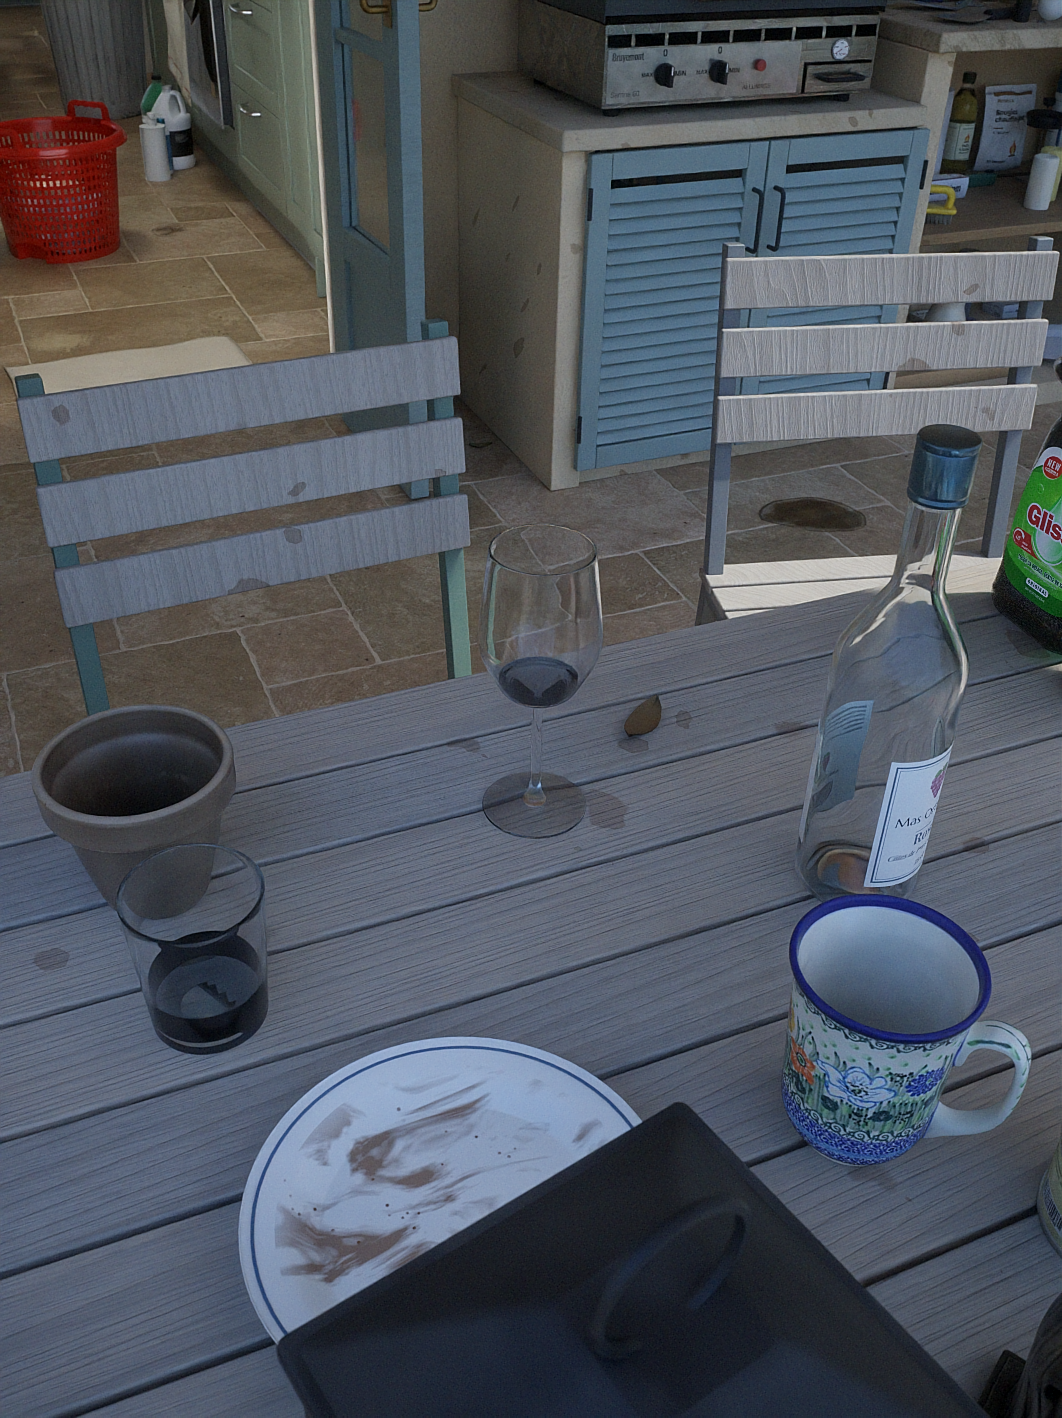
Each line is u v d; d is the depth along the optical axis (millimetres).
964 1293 611
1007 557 1093
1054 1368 500
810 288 1572
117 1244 623
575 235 2632
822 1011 597
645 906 817
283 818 878
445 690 1003
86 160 4367
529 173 2690
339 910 809
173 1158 662
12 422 3195
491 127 2817
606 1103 673
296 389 1264
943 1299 609
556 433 2865
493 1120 677
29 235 4152
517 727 972
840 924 656
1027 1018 749
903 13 2882
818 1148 655
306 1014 741
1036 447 3198
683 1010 749
